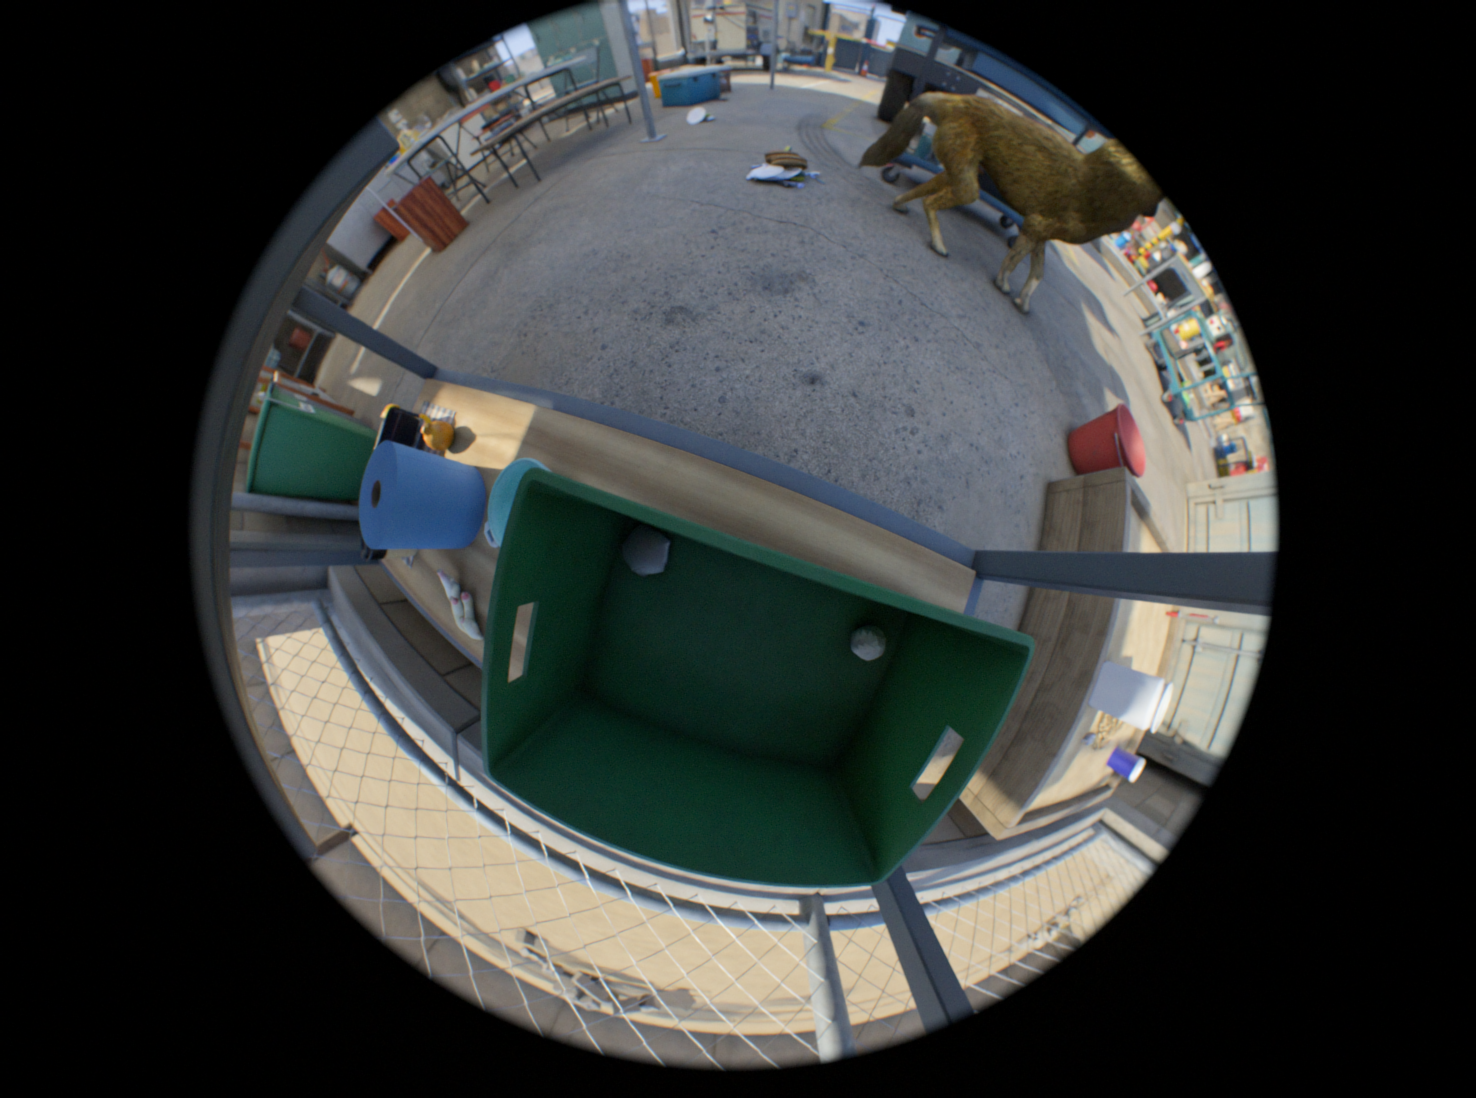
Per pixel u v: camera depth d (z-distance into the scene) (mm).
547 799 182
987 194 482
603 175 766
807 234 689
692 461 426
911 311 661
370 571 520
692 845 191
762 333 664
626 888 242
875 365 652
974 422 636
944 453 633
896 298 665
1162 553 91
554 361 679
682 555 406
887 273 672
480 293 725
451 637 439
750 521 418
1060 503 550
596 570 355
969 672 228
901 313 661
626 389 664
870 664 389
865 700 385
